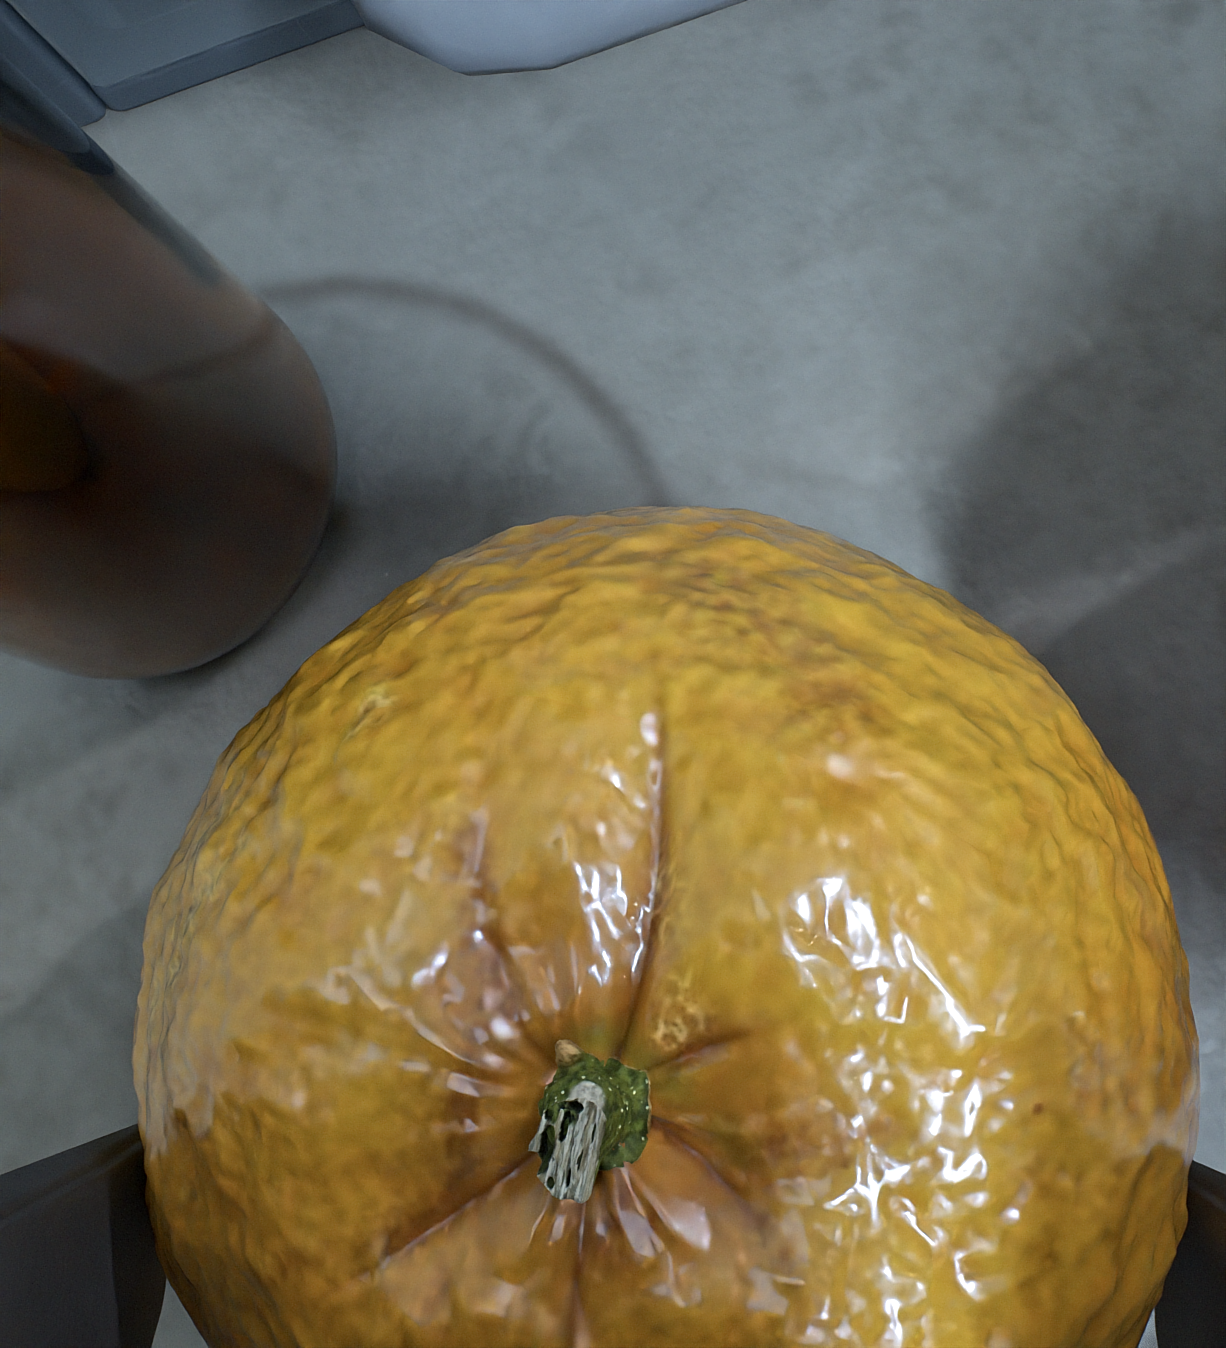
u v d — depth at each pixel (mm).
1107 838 95
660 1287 86
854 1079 86
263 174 166
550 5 115
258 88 168
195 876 99
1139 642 138
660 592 95
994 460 144
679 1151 89
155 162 169
